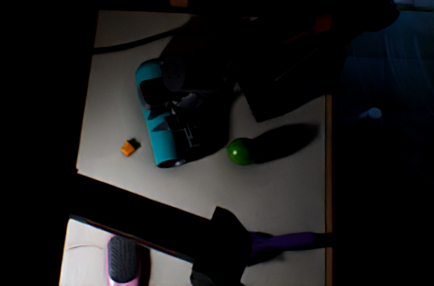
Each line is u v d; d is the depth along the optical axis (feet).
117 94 4.835
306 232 4.395
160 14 5.088
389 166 7.788
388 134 7.937
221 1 8.072
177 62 3.856
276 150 4.669
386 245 7.432
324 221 4.476
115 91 4.844
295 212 4.500
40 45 3.170
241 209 4.509
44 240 2.815
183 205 4.521
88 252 4.401
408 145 7.883
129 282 4.266
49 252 2.796
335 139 7.156
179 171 4.612
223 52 3.874
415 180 7.719
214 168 4.620
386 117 8.023
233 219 2.970
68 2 3.260
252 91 4.374
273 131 4.723
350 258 7.380
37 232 2.828
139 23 5.059
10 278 2.755
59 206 2.871
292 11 3.851
